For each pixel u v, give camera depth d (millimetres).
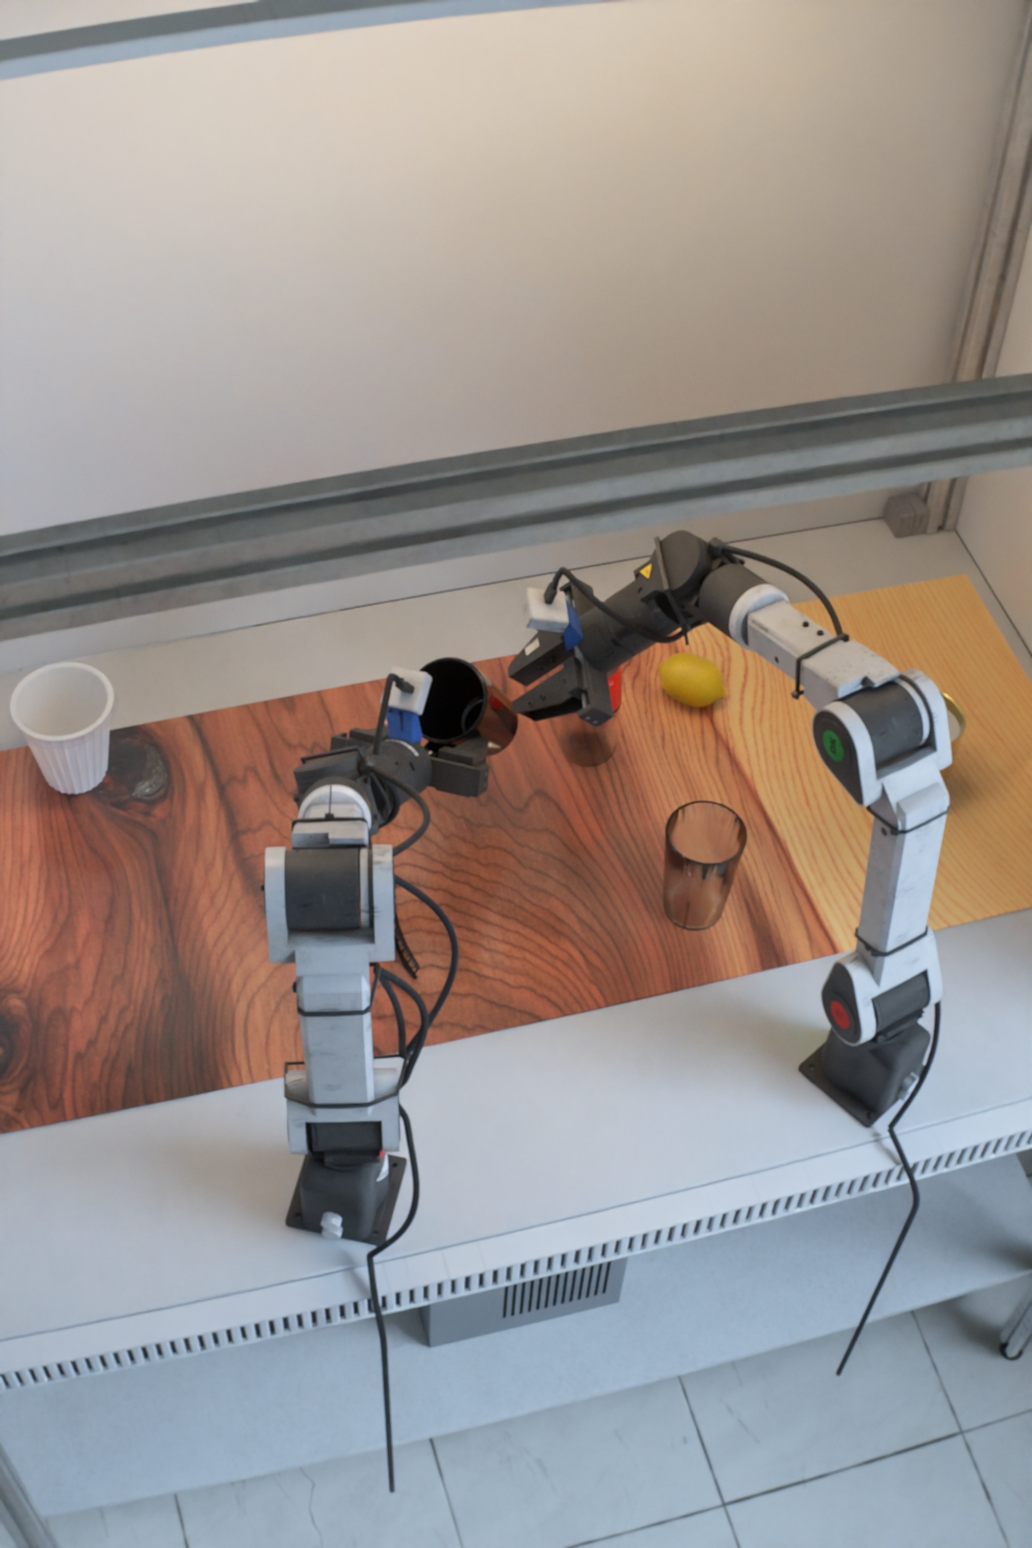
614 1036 1812
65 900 1891
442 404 1970
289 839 1947
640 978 1851
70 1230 1666
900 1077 1722
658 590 1692
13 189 1640
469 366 1941
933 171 1896
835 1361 2453
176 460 1930
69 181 1650
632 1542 2292
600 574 2202
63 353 1791
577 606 1795
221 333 1826
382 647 2122
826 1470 2355
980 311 2008
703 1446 2376
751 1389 2427
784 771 2019
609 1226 1689
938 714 1524
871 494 2244
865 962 1649
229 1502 2311
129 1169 1708
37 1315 1612
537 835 1958
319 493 1016
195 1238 1666
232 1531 2287
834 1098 1768
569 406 2018
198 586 1006
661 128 1777
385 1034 1804
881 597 2188
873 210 1917
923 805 1519
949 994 1849
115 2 1528
